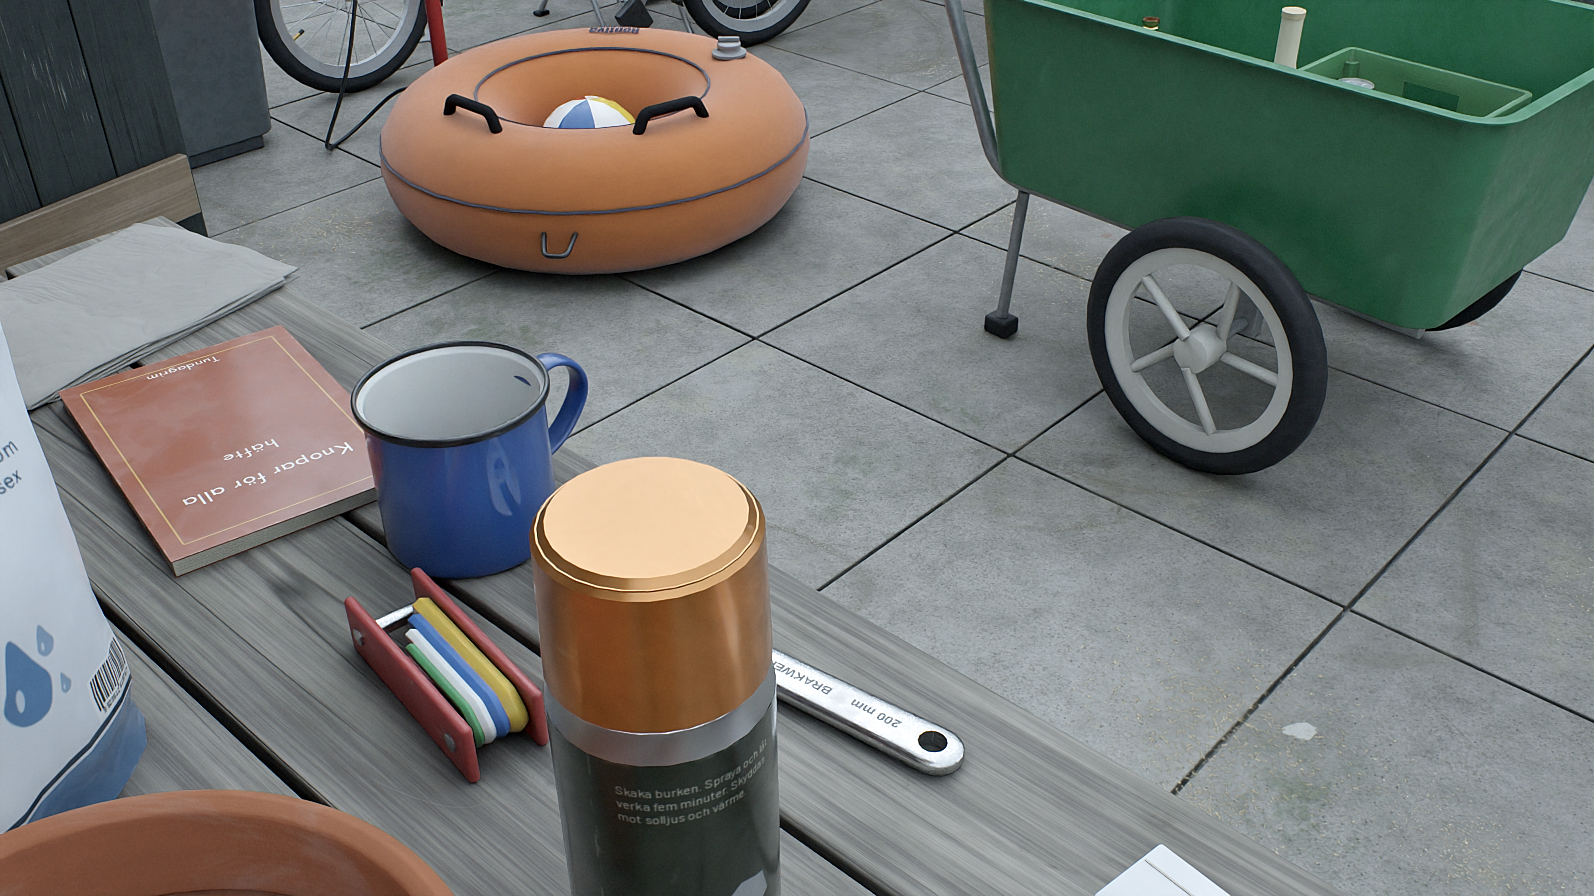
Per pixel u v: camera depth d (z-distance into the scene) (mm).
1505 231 1999
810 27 4059
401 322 2675
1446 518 2152
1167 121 2128
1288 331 2023
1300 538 2114
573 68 3134
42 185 2203
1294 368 2041
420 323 2671
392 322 2675
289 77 3756
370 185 3185
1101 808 561
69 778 531
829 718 594
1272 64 1955
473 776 572
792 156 2879
